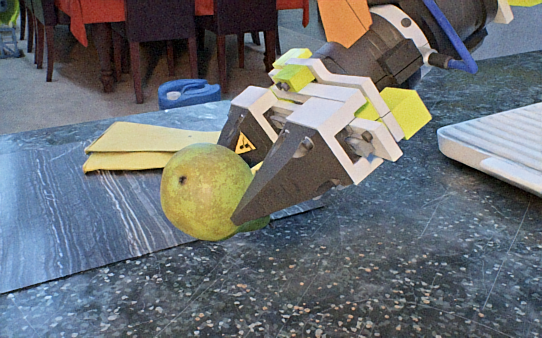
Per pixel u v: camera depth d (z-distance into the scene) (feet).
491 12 1.298
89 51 15.949
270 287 1.510
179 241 1.691
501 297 1.491
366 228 1.782
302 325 1.380
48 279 1.523
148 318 1.396
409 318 1.410
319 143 1.038
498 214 1.874
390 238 1.732
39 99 12.279
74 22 11.414
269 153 1.144
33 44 16.519
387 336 1.352
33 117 11.317
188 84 9.253
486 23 1.320
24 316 1.402
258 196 1.104
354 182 1.070
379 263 1.615
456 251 1.676
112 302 1.449
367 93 1.067
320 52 1.257
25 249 1.648
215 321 1.389
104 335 1.343
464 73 3.336
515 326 1.394
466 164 2.161
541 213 1.885
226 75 14.104
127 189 1.981
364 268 1.592
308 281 1.535
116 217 1.811
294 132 1.098
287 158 1.069
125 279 1.534
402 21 1.234
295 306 1.439
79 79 13.608
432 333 1.365
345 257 1.638
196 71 12.511
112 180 2.040
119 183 2.020
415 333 1.363
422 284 1.533
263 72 14.385
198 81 9.388
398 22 1.233
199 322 1.385
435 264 1.616
